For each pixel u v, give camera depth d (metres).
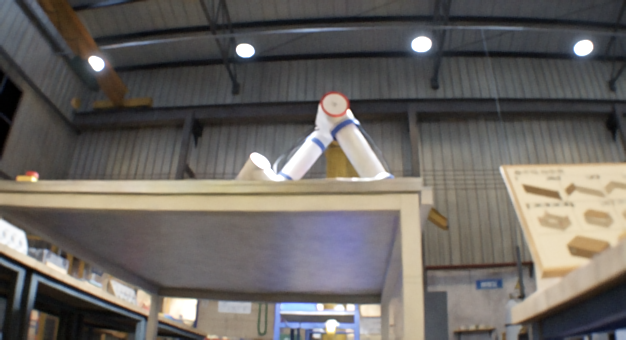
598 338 2.789
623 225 0.788
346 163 5.373
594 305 0.572
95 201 1.186
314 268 1.810
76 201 1.192
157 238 1.545
